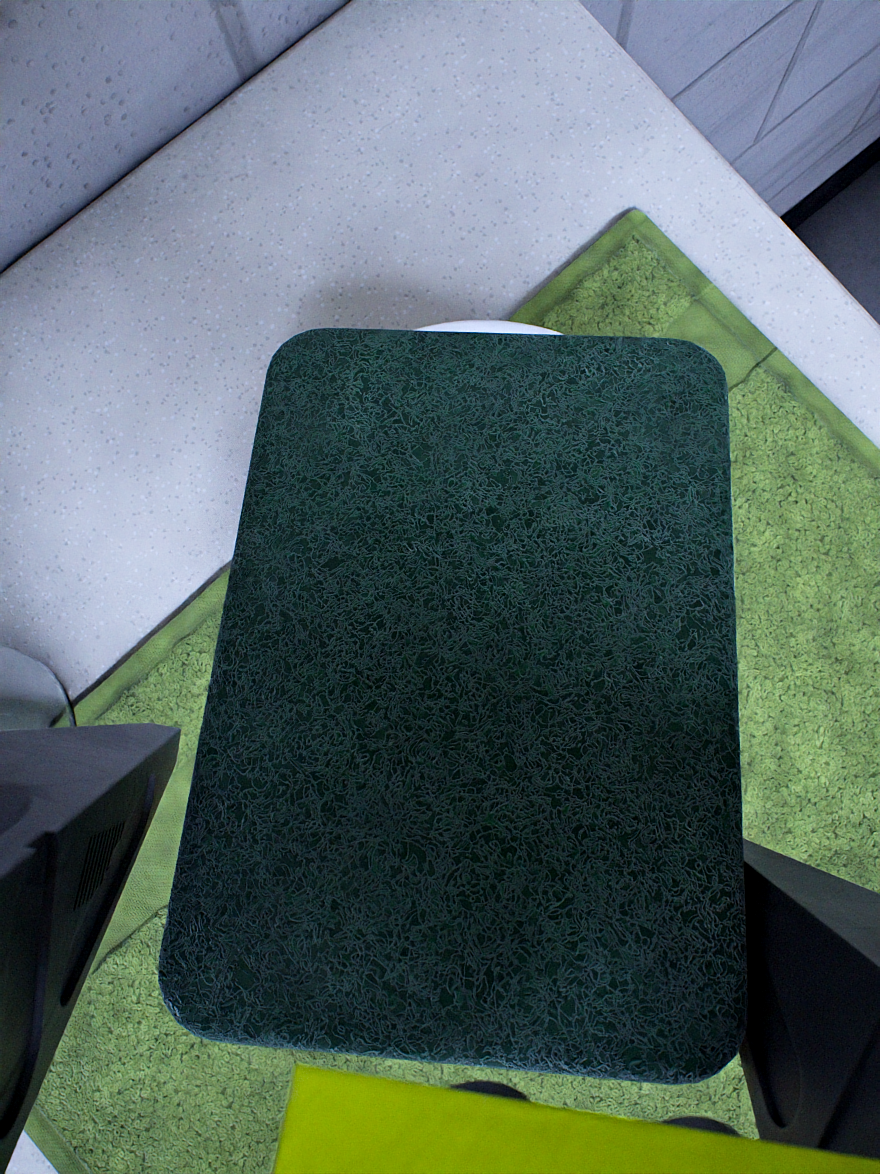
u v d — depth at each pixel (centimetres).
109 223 35.8
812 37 74.1
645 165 35.0
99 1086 31.8
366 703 12.1
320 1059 31.6
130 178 36.0
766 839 31.7
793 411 33.3
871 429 33.5
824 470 33.0
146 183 35.9
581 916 11.0
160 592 34.1
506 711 11.9
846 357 33.9
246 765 11.8
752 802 31.9
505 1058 10.5
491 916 11.0
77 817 8.3
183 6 31.9
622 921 10.9
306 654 12.4
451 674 12.1
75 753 10.4
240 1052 31.7
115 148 35.0
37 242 36.3
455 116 35.6
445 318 34.7
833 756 31.9
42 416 35.0
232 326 35.1
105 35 30.8
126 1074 31.8
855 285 126.4
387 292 34.9
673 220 34.7
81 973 9.7
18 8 28.0
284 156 35.7
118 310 35.4
